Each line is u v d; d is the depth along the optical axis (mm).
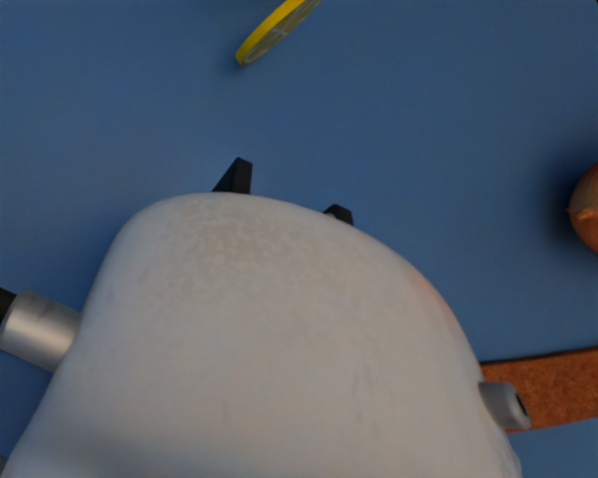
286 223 53
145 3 196
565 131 208
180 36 197
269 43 184
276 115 200
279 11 156
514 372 202
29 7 193
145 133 197
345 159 202
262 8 199
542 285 208
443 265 205
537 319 208
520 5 206
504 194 207
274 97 200
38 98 194
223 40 198
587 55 209
